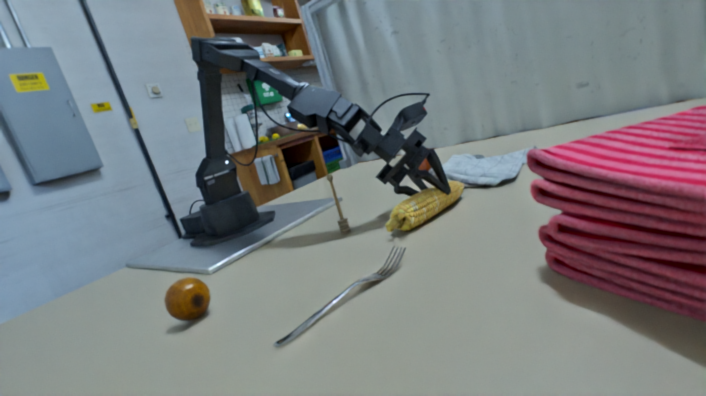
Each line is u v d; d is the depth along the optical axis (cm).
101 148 244.8
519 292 33.1
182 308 45.1
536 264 37.0
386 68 138.2
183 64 295.5
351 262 51.5
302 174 309.9
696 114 35.6
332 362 31.0
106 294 71.3
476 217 54.7
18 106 205.1
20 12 216.5
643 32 94.4
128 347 45.2
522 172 71.5
